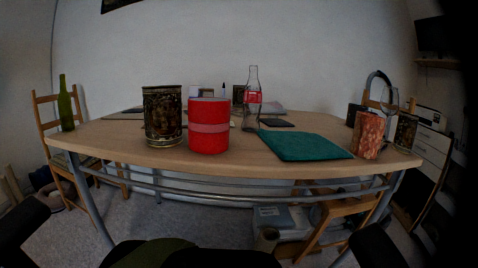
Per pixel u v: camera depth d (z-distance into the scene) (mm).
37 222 149
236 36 768
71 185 1020
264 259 287
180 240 366
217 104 250
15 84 769
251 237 776
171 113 295
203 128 263
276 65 762
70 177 694
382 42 450
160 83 944
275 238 593
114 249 319
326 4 544
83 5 888
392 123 572
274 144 288
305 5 596
